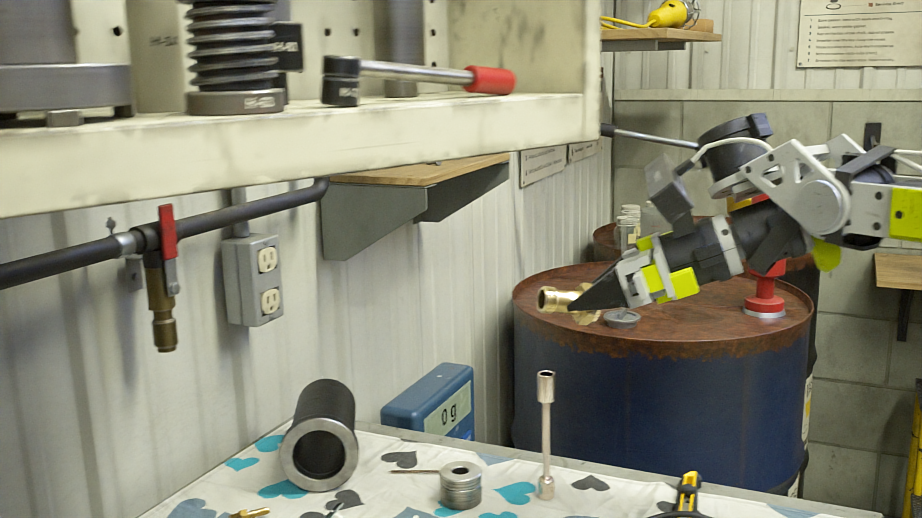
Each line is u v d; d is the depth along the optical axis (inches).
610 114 100.71
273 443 40.39
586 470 37.18
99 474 33.31
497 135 21.43
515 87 25.38
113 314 33.72
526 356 64.18
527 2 24.48
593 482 36.05
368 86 25.24
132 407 35.01
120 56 20.09
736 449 58.44
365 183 44.62
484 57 26.09
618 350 57.40
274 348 43.66
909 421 95.29
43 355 30.85
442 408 51.62
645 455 58.39
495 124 21.32
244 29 16.94
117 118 17.02
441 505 34.46
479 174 54.57
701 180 99.02
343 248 46.05
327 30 24.13
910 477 91.67
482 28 25.94
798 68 92.36
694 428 57.53
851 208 26.37
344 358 49.51
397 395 56.31
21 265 27.53
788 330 58.27
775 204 29.81
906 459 96.30
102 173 14.76
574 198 89.22
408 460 38.40
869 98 89.87
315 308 46.66
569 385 60.24
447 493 33.99
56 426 31.60
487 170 54.28
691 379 56.73
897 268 85.84
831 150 29.44
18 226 29.51
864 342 95.45
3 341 29.30
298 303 45.32
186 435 38.11
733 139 29.77
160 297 33.29
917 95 87.97
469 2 26.15
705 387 56.88
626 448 58.75
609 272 30.51
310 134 17.59
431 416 50.30
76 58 16.05
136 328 34.90
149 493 36.26
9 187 13.75
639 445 58.37
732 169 30.26
